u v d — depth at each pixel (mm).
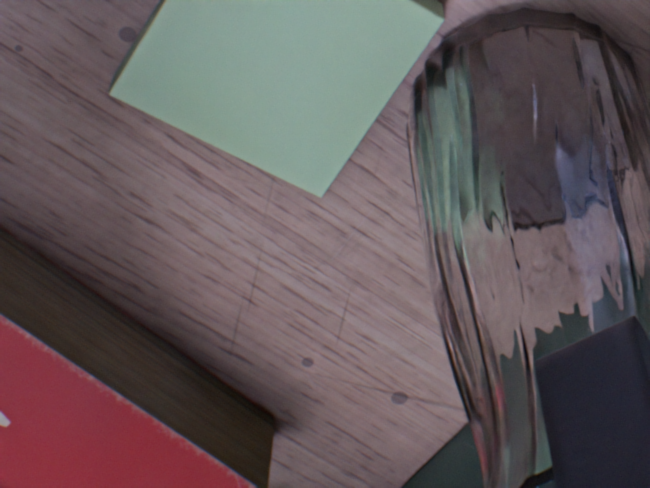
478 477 541
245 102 483
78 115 490
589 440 52
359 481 576
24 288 493
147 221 512
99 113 491
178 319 531
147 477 512
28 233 507
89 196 504
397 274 536
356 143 496
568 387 54
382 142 511
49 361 486
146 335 528
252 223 518
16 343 481
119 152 498
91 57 482
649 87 516
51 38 477
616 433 51
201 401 528
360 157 512
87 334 503
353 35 478
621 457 50
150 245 516
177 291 526
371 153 512
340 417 561
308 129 491
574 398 54
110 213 508
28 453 501
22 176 497
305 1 470
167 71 475
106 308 520
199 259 521
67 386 491
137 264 519
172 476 513
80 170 499
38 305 493
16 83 482
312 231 523
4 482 506
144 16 478
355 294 537
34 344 482
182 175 506
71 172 499
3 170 495
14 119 488
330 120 491
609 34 504
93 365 495
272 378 549
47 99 486
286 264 527
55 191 502
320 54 479
